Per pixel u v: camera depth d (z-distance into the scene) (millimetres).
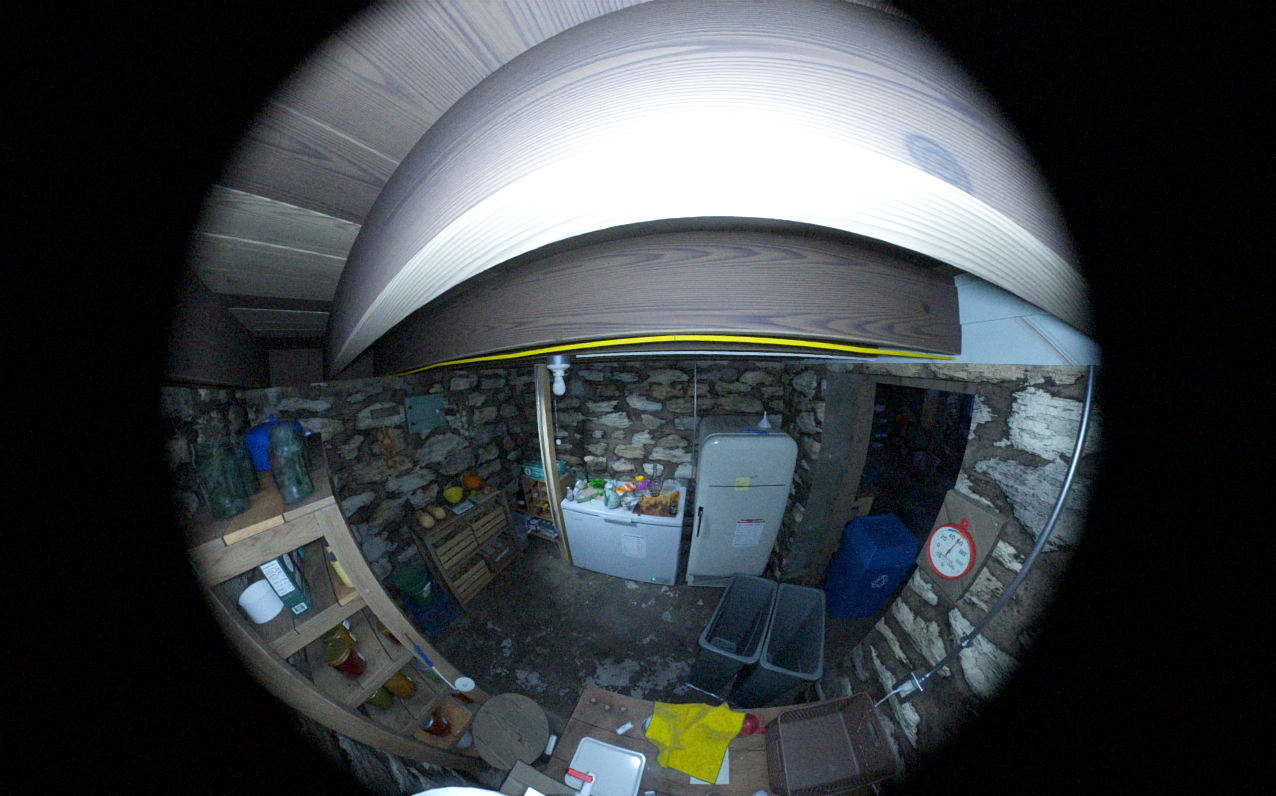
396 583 750
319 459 309
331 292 261
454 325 637
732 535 1417
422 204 77
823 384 1159
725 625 963
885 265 274
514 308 551
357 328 139
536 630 1117
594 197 70
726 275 405
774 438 1290
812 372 1301
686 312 439
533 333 542
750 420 1769
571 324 510
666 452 2258
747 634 794
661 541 1614
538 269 518
